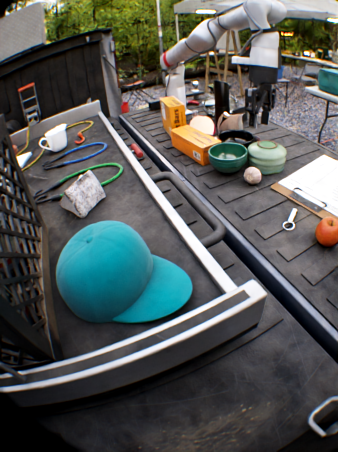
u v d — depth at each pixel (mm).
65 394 206
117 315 328
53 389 189
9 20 715
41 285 337
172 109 955
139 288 340
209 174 812
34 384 177
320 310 423
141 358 229
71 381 195
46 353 229
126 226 373
